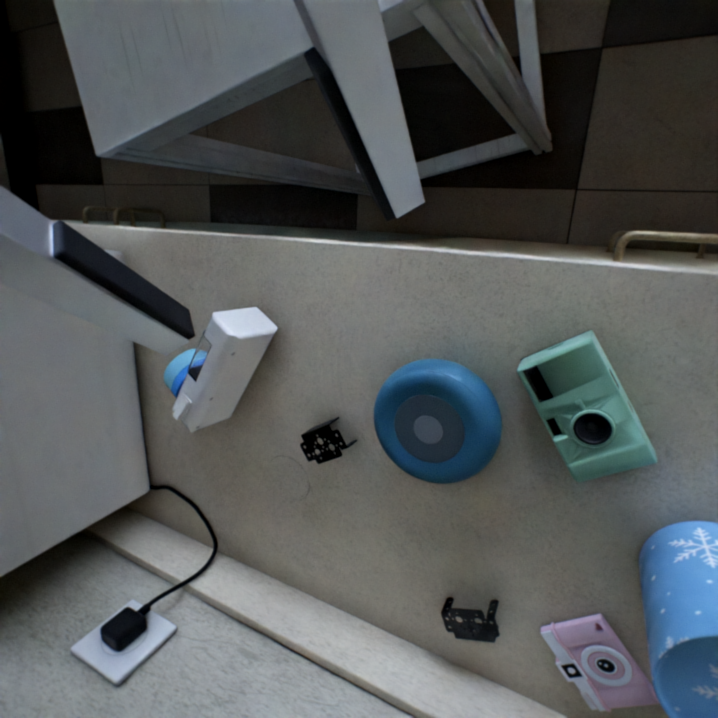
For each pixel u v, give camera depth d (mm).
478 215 1230
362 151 74
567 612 433
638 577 393
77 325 548
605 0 990
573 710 458
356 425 494
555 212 1141
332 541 555
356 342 467
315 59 64
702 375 334
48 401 534
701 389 337
